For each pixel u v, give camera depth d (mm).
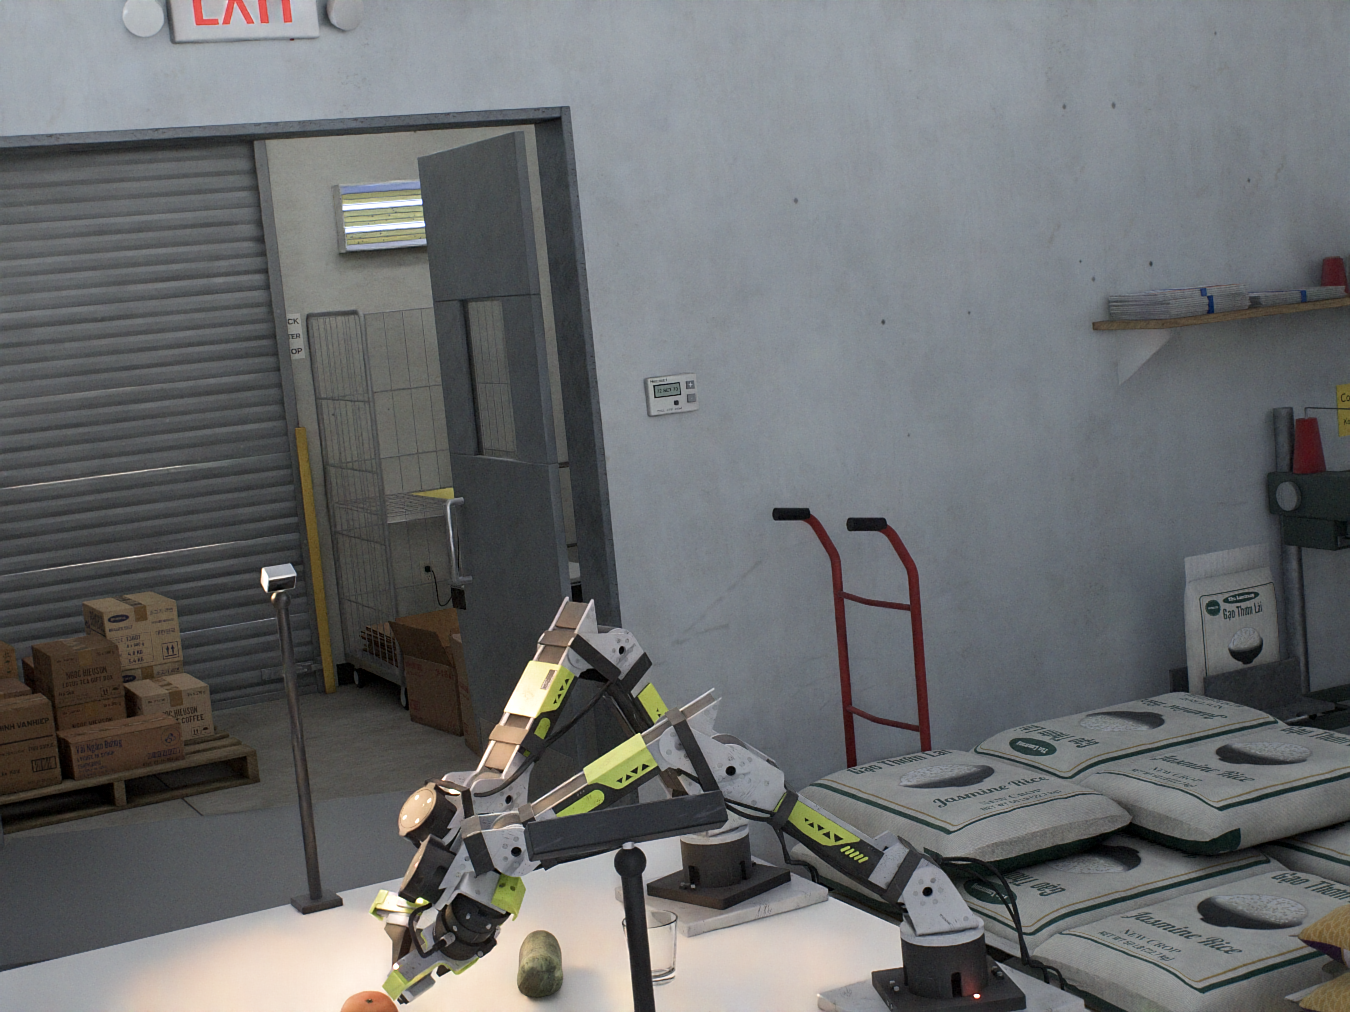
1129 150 5550
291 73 4525
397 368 9412
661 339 4965
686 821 1728
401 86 4638
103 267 8778
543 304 9712
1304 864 4086
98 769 7428
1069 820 4080
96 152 8744
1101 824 4114
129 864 3681
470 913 2214
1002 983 2304
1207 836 3967
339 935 2811
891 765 4475
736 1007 2398
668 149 4942
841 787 4389
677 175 4957
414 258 9416
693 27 4951
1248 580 5439
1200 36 5632
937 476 5343
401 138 9353
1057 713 5562
